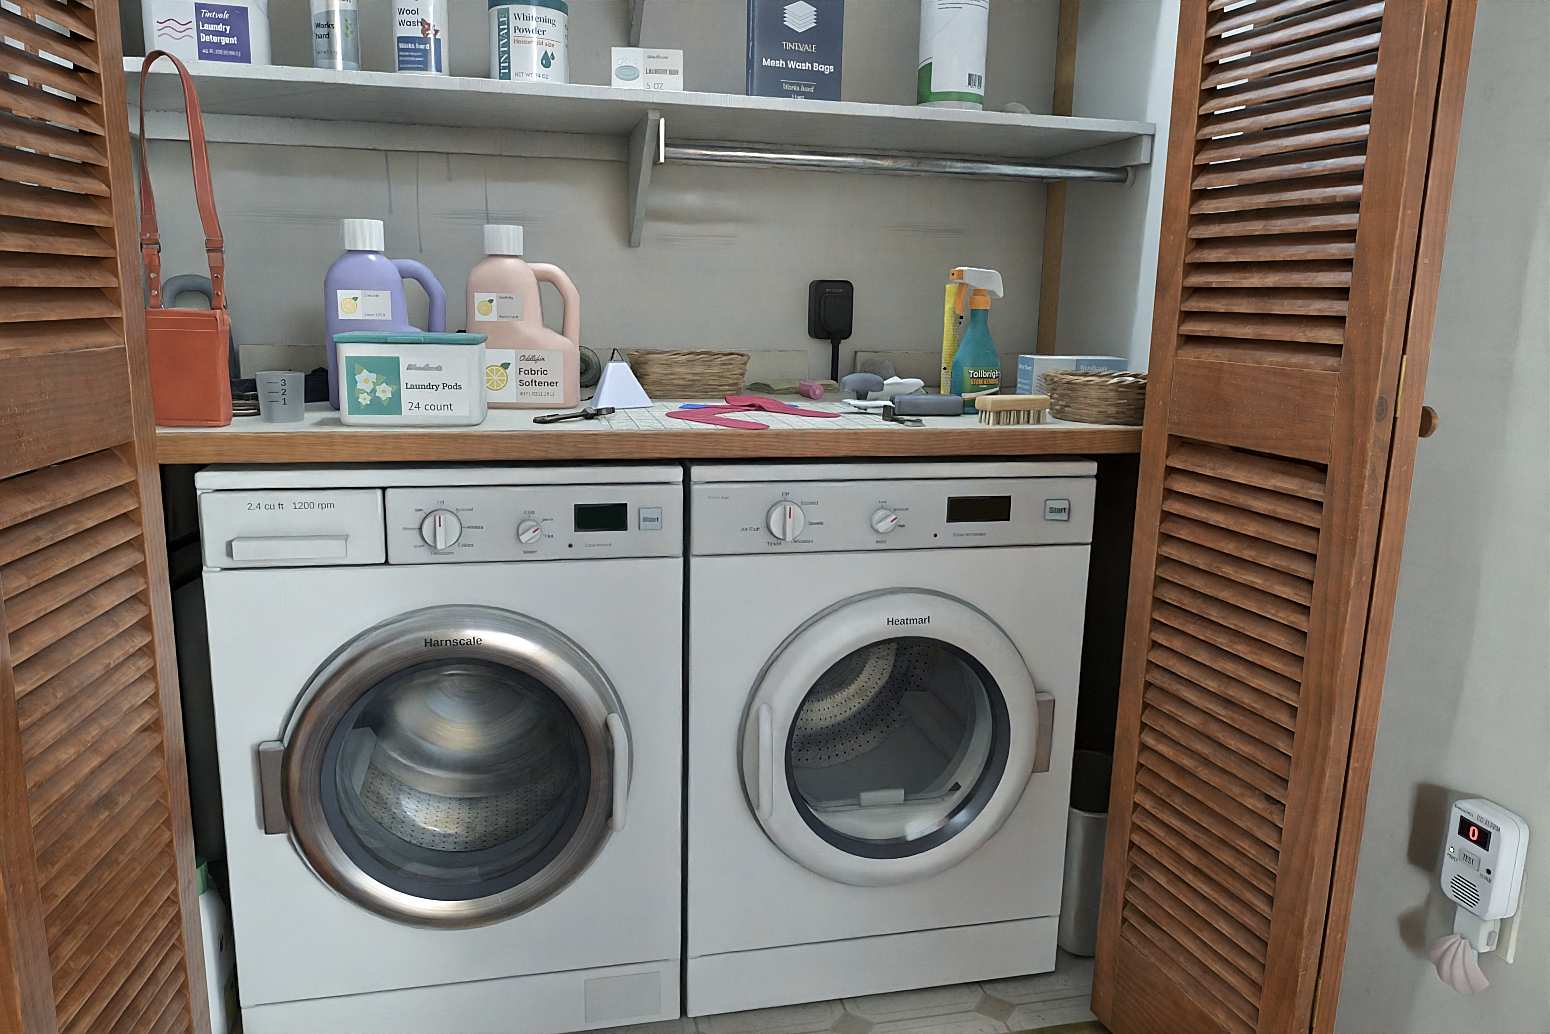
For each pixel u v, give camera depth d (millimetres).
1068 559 1623
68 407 1031
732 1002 1647
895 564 1562
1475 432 1254
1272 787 1301
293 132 1911
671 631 1507
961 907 1703
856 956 1680
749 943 1632
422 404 1409
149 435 1201
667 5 2026
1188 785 1443
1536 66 1166
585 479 1436
